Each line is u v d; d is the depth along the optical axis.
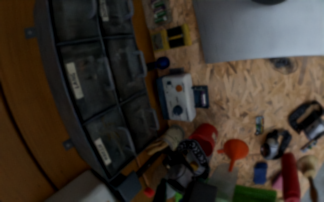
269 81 0.304
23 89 0.189
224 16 0.296
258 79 0.321
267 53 0.270
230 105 0.397
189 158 0.485
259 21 0.252
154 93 0.523
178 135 0.512
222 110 0.419
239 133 0.410
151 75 0.505
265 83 0.313
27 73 0.194
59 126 0.253
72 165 0.272
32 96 0.205
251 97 0.350
